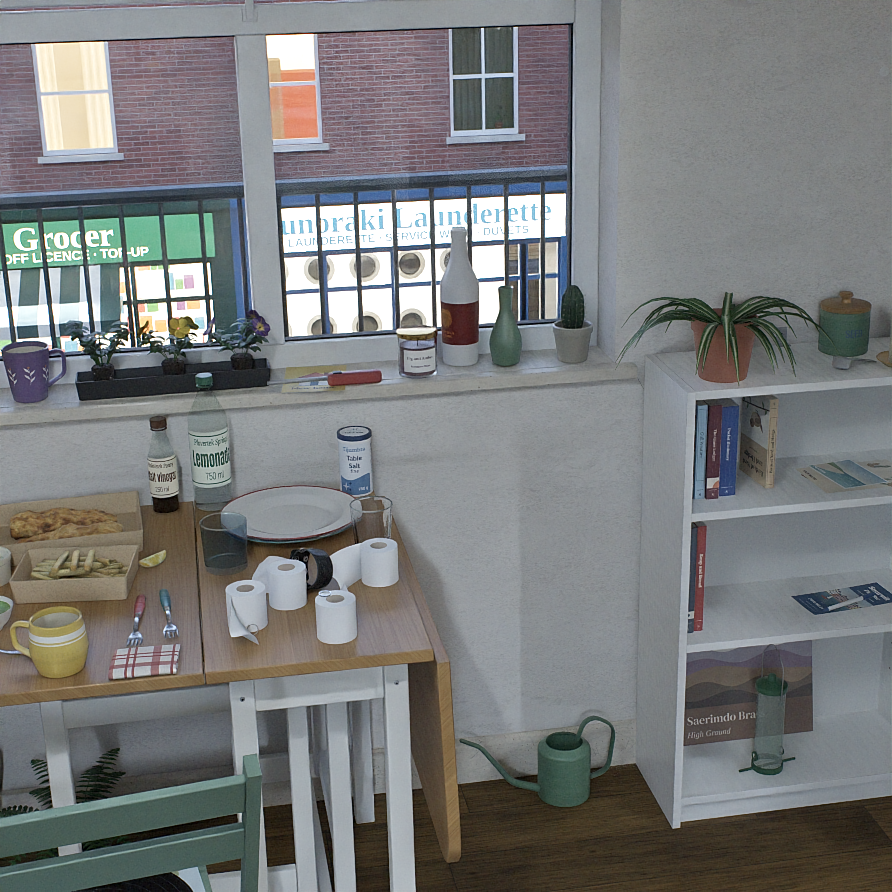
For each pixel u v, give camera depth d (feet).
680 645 9.963
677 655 10.003
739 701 11.044
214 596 8.478
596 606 10.809
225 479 9.633
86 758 10.483
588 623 10.844
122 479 9.863
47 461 9.732
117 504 9.654
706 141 9.815
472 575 10.550
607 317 10.302
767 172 9.959
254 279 10.007
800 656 11.071
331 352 10.275
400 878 8.442
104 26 9.323
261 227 9.901
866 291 10.372
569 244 10.392
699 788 10.496
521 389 10.155
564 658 10.904
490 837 10.389
